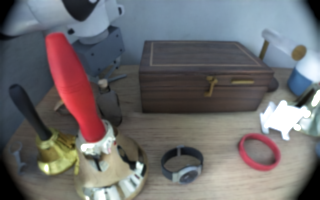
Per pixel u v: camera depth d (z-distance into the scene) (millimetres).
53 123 304
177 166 237
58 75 110
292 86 383
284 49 313
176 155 250
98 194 182
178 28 466
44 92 467
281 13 426
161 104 310
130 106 349
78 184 193
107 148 164
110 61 369
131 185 196
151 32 473
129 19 448
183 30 469
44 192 194
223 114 330
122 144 187
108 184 181
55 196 192
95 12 264
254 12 430
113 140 171
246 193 200
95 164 163
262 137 265
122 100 366
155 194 203
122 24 457
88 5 185
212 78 266
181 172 199
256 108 324
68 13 170
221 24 456
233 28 463
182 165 238
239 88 289
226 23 454
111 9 297
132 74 466
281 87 415
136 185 200
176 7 428
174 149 242
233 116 325
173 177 204
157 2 420
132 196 194
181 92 292
